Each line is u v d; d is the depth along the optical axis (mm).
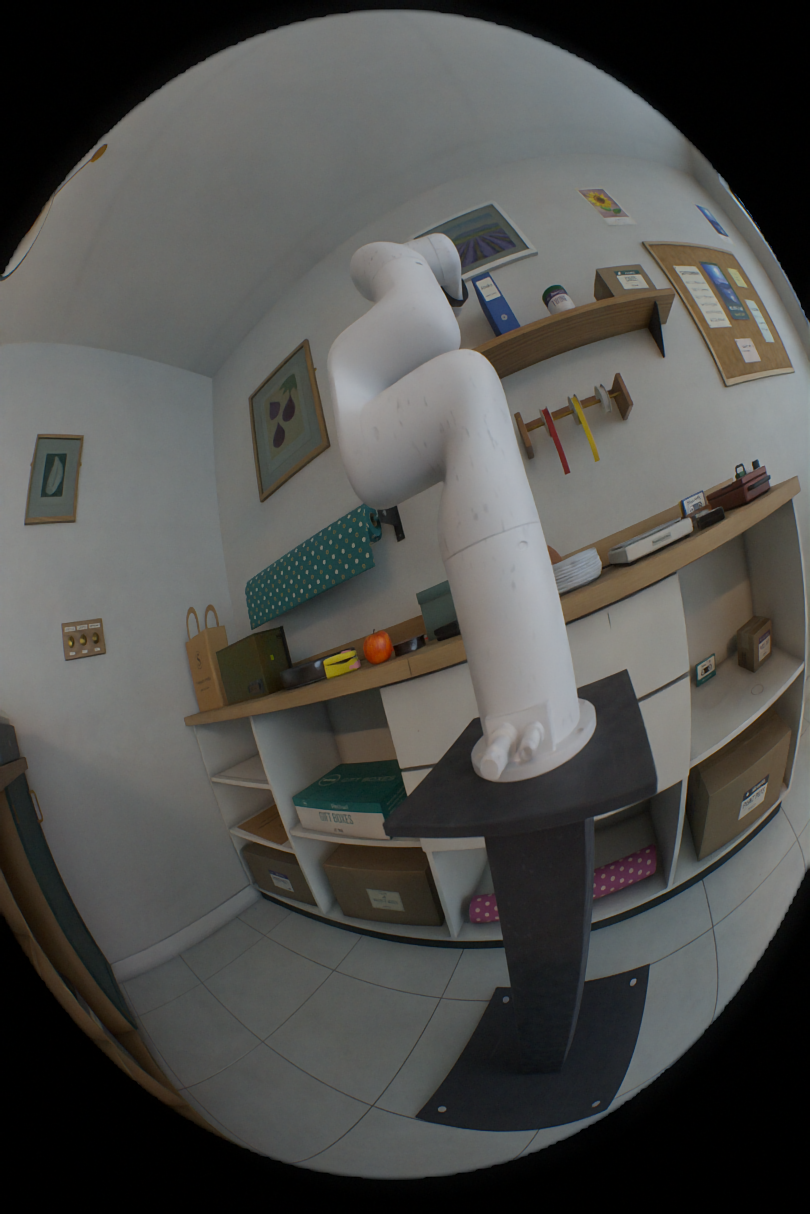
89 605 942
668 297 514
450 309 294
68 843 489
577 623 582
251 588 1416
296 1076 271
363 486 315
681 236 420
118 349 1082
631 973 307
